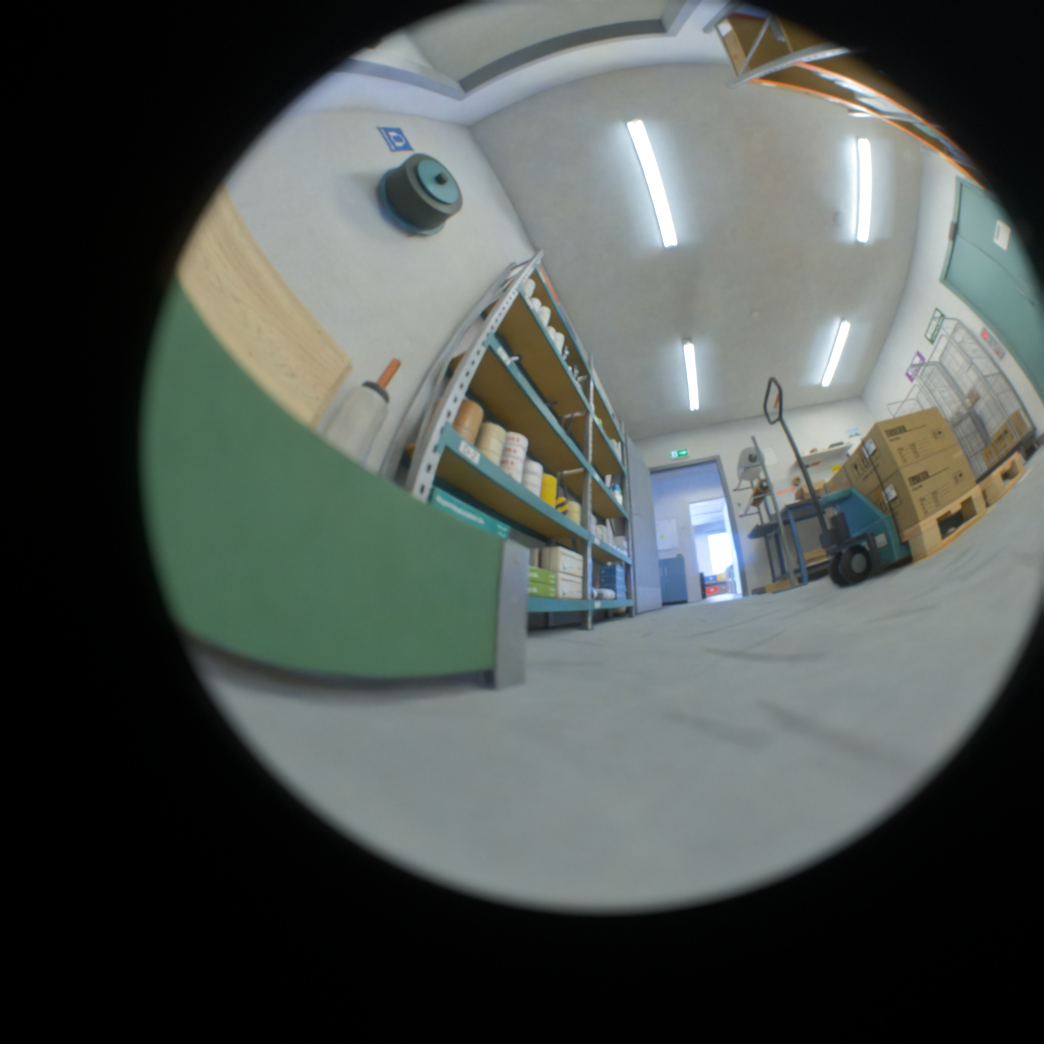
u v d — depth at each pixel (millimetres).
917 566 373
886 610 232
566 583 985
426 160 424
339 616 107
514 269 1388
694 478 5498
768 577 2637
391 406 604
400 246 581
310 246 245
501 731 129
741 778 54
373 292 512
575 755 107
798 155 813
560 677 323
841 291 1872
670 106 731
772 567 2434
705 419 3989
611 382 3342
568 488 1734
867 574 671
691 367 3043
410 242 624
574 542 1298
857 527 838
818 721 79
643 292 2291
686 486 5465
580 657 478
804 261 1726
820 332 2421
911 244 915
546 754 105
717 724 135
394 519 195
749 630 566
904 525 552
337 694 73
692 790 55
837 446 2875
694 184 1334
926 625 96
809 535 2679
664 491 5578
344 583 124
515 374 889
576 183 1377
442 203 588
